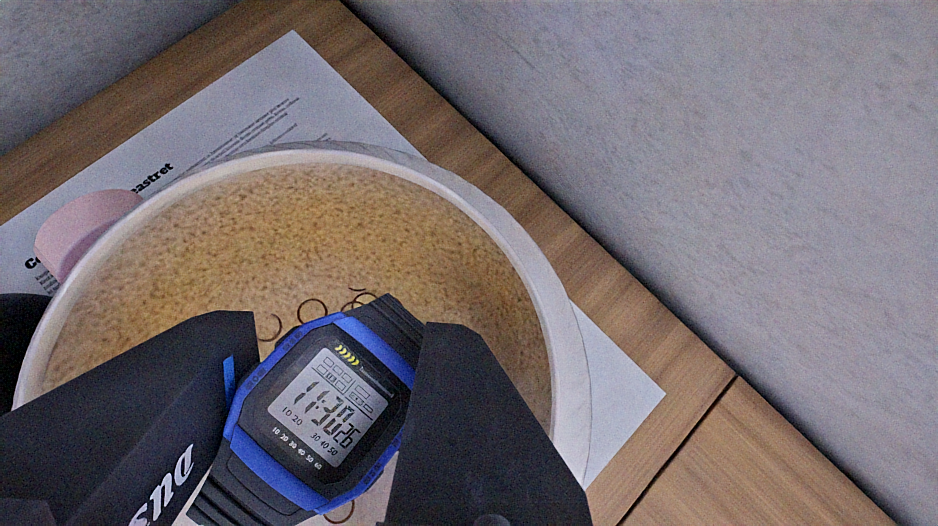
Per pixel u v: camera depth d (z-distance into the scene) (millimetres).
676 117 271
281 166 294
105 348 276
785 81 214
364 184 313
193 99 398
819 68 200
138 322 290
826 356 314
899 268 235
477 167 409
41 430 95
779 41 205
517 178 410
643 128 294
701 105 254
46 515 73
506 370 323
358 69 421
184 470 110
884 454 339
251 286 333
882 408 310
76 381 109
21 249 354
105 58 387
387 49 429
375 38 431
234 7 425
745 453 369
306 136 400
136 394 106
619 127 309
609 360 377
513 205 403
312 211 323
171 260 295
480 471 92
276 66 413
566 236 401
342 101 411
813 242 262
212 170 238
